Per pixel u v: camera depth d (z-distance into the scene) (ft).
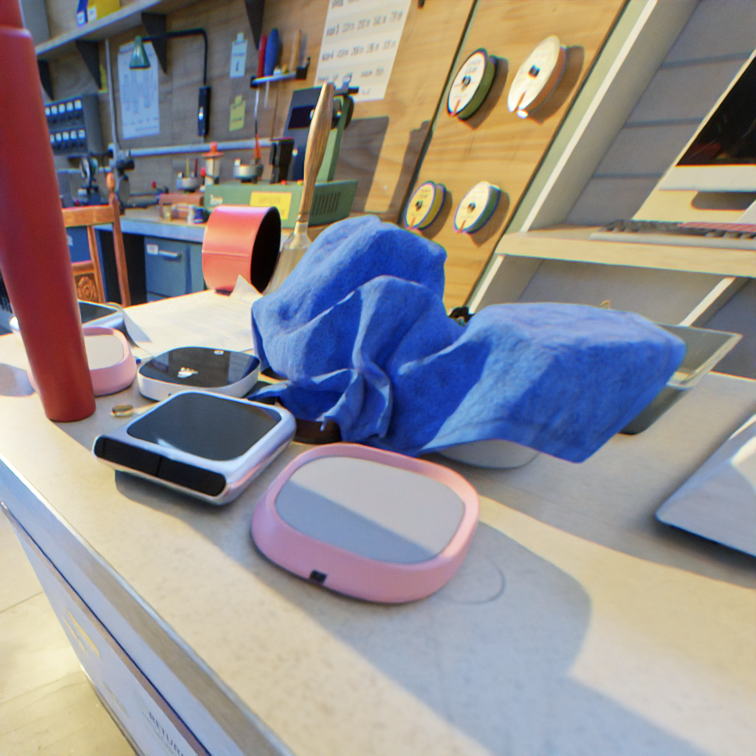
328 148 3.500
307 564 0.544
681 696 0.438
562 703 0.438
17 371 1.215
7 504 1.716
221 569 0.600
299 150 3.787
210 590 0.572
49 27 6.383
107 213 3.827
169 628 0.531
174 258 4.810
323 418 0.874
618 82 2.504
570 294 3.463
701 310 2.500
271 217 1.499
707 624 0.500
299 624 0.525
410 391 0.725
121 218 5.063
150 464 0.694
